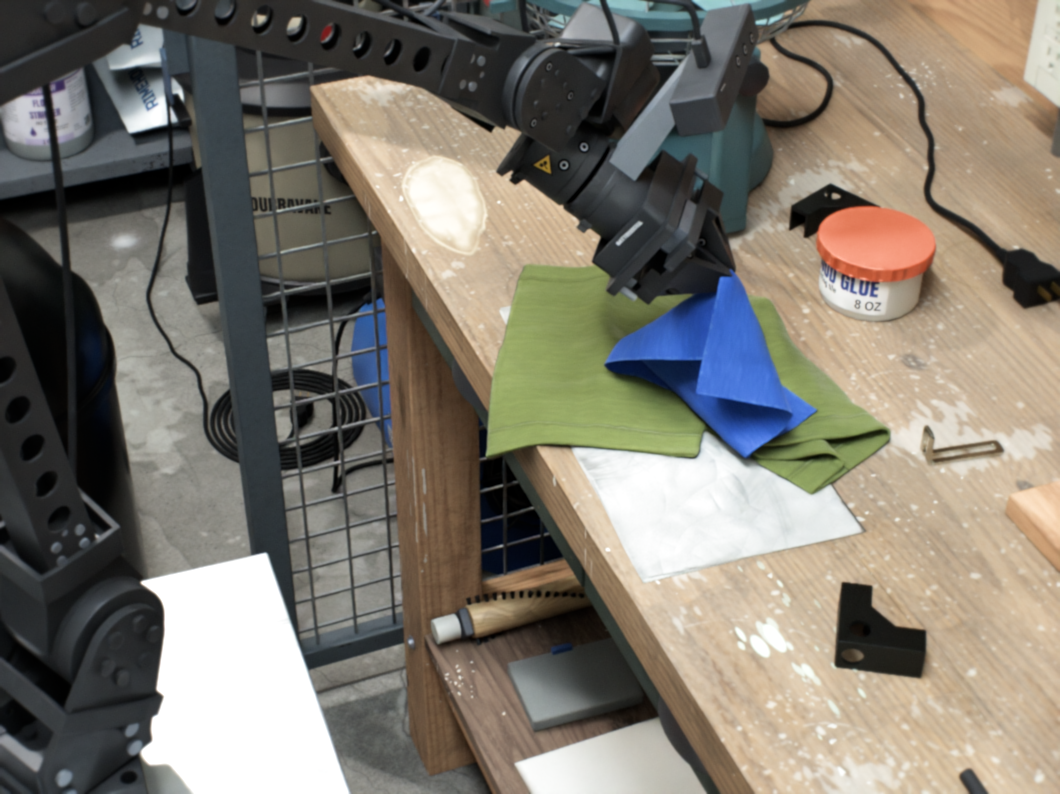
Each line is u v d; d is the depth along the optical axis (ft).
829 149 5.336
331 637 7.337
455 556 6.548
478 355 4.539
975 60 5.781
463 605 6.715
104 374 6.334
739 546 3.958
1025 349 4.553
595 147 3.918
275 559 6.874
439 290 4.762
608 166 3.918
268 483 6.641
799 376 4.333
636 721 6.389
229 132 5.733
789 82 5.663
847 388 4.422
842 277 4.598
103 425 6.377
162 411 9.079
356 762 7.285
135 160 10.301
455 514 6.424
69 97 10.078
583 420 4.283
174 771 3.721
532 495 5.003
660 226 3.877
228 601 4.114
